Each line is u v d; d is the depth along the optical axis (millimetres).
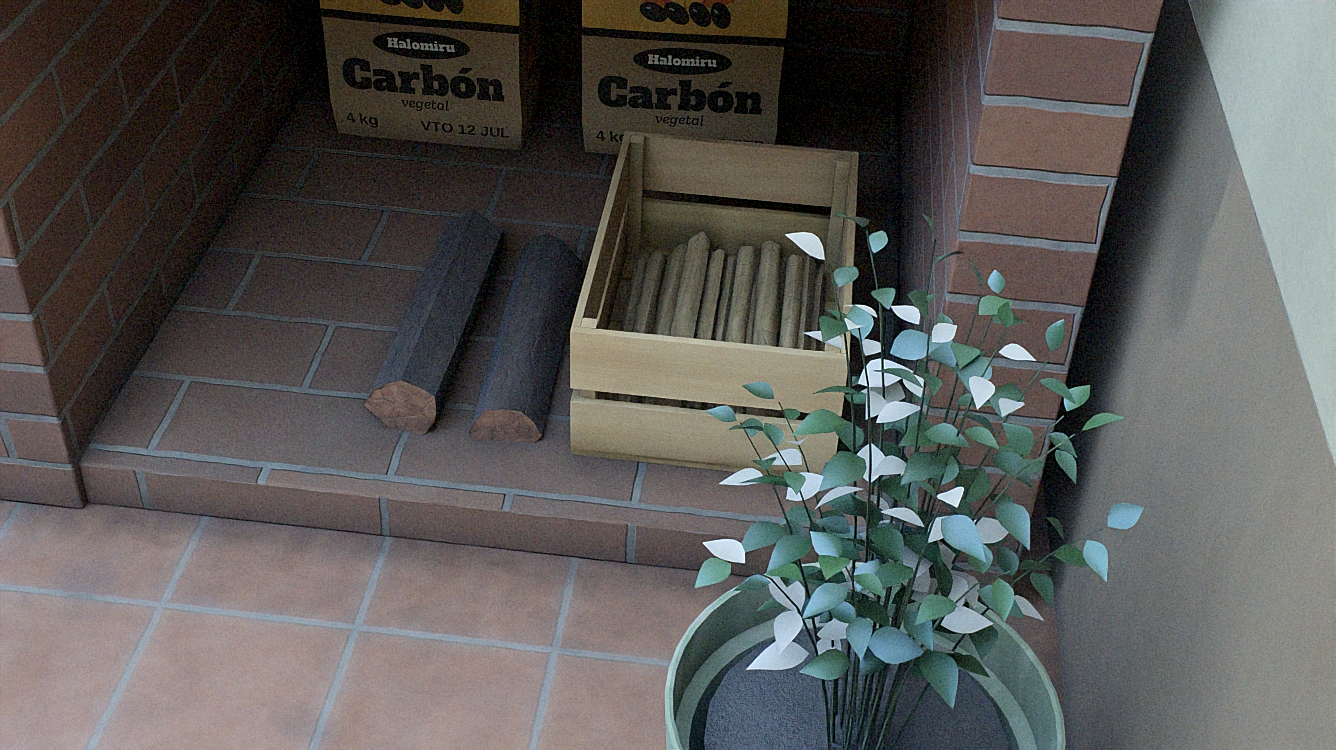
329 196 2063
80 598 1586
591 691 1516
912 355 980
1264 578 966
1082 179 1287
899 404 976
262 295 1890
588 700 1508
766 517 1624
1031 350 1401
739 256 1907
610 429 1654
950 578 1026
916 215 1799
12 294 1504
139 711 1479
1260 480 993
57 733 1457
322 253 1962
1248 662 980
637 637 1571
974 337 1400
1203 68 1243
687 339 1574
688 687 1257
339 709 1489
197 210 1917
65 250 1578
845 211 1858
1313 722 858
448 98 2125
